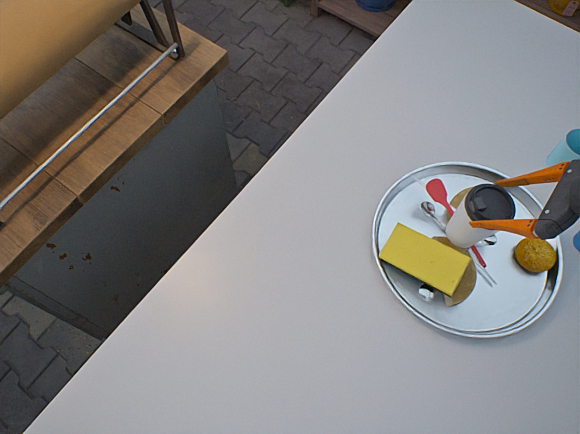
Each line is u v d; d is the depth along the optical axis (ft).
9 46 2.679
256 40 7.811
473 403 2.867
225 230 3.333
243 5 8.145
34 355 5.687
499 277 3.198
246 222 3.360
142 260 4.679
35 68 2.817
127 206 3.919
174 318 3.072
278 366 2.951
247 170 6.779
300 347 2.999
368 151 3.615
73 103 3.538
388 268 3.219
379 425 2.814
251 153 6.902
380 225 3.353
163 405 2.854
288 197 3.446
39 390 5.520
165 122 3.596
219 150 4.742
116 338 3.018
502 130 3.701
